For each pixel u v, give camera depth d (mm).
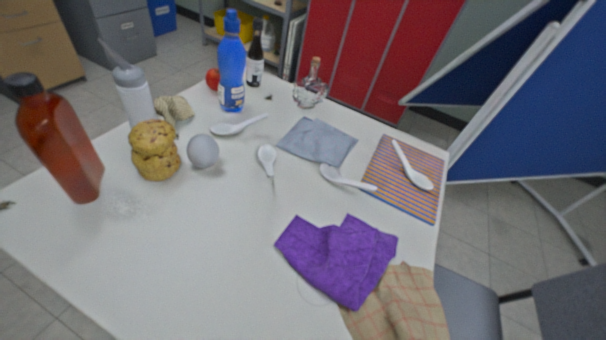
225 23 548
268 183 552
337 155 641
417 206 575
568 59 688
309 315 395
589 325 535
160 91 1889
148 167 470
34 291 965
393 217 548
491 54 873
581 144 1037
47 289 976
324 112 764
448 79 1020
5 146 1358
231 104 667
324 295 418
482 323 691
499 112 792
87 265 389
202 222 466
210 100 709
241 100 675
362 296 412
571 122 908
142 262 405
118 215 449
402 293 426
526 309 1250
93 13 1648
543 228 1629
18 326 892
